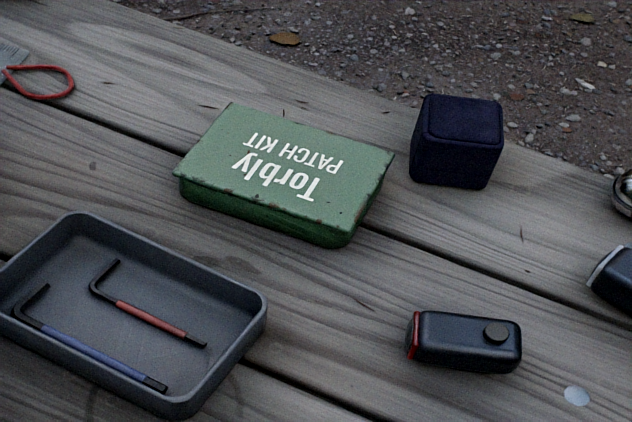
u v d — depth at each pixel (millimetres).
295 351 494
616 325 538
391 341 505
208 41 675
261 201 531
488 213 581
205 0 1994
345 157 563
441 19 2030
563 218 584
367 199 540
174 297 507
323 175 550
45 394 462
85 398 462
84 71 637
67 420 453
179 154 598
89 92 623
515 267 551
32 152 578
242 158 553
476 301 531
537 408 485
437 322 480
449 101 577
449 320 482
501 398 487
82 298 501
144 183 569
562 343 516
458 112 571
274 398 473
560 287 544
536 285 544
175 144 596
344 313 515
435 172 580
